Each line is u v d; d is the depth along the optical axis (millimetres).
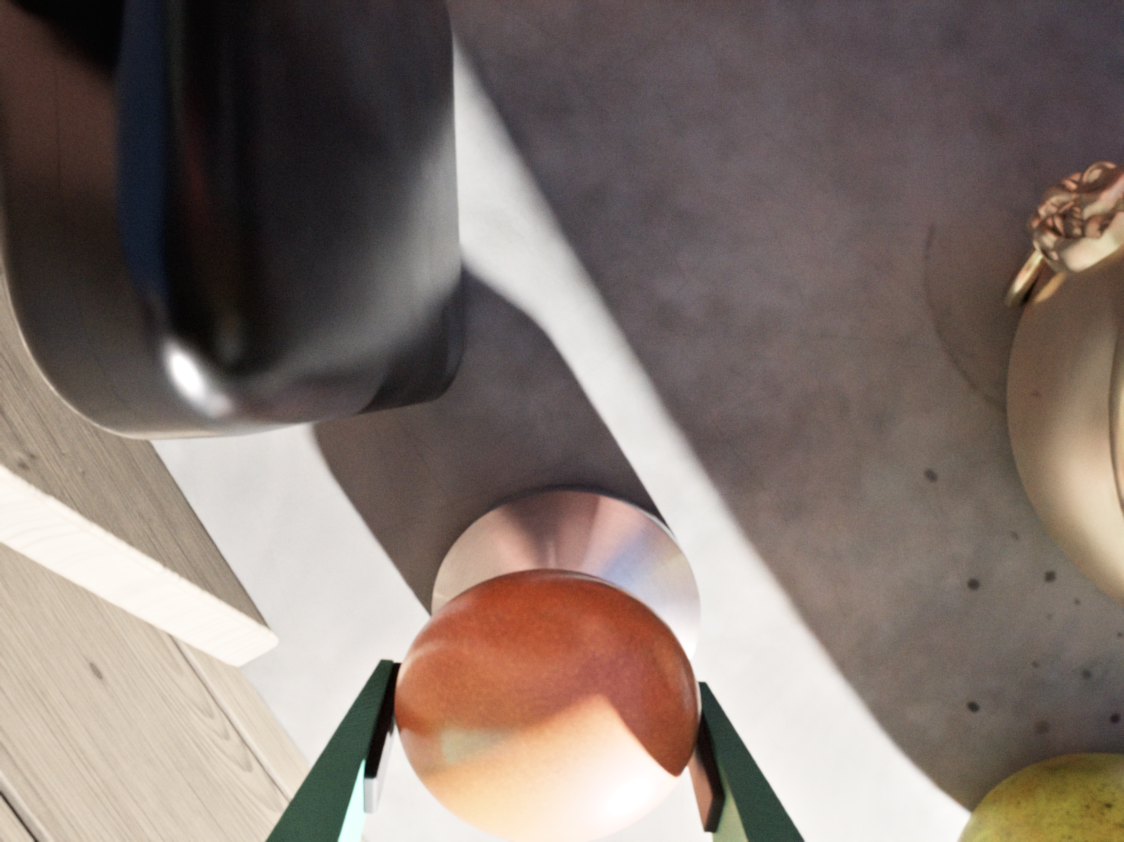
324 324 92
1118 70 175
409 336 131
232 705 358
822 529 194
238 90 69
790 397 190
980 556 193
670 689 125
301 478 198
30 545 157
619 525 183
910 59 177
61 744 258
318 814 107
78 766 260
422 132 141
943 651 197
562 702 120
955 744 201
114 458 179
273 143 77
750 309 187
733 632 199
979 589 194
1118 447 115
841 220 183
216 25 66
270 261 76
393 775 209
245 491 199
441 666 125
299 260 84
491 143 185
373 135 111
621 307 189
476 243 188
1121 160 178
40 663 269
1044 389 137
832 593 196
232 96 69
